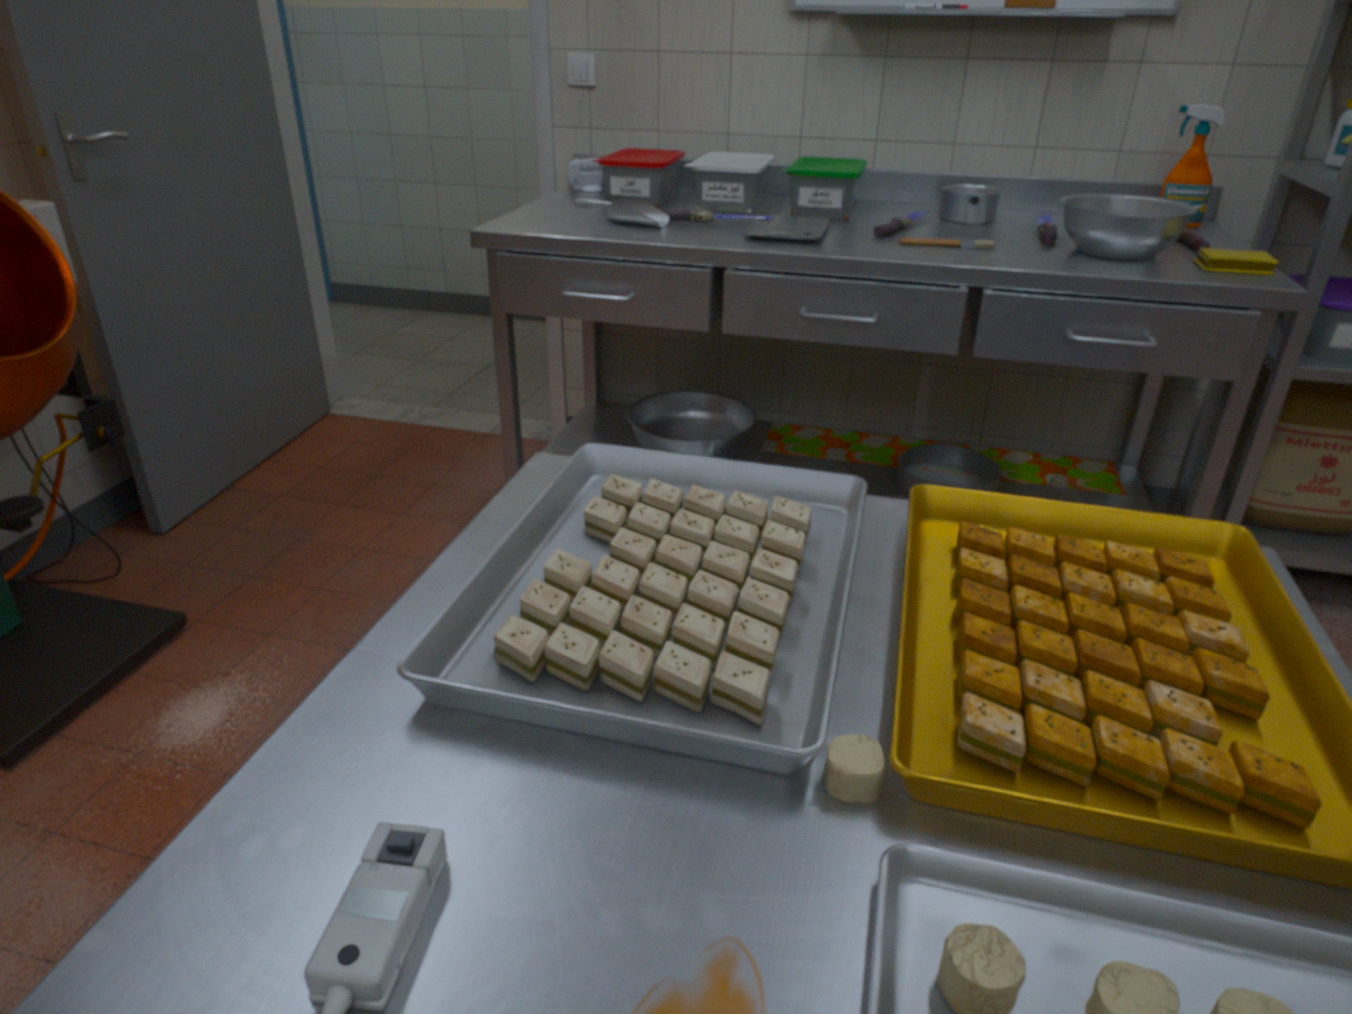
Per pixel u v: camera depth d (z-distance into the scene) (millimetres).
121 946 476
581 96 2531
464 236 4168
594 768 592
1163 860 533
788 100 2397
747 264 1920
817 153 2438
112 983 458
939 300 1831
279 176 2832
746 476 922
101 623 2052
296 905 499
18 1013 444
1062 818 538
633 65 2458
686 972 467
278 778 582
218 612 2179
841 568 787
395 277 4359
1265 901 509
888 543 850
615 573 745
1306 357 2041
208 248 2549
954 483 2407
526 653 654
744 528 813
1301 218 2217
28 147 2162
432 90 3897
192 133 2443
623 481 892
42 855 1550
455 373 3638
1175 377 2461
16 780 1699
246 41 2618
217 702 1897
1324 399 2156
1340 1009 452
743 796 573
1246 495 2143
